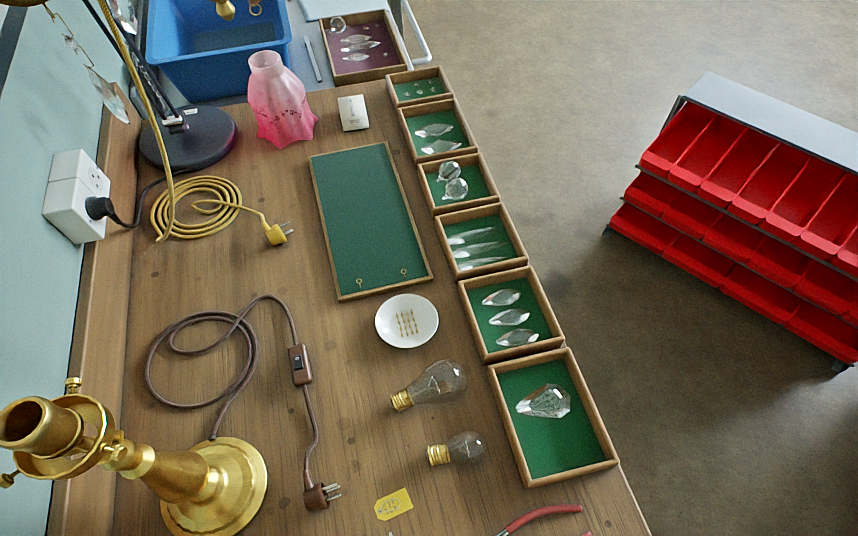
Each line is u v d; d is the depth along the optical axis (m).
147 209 0.860
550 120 2.251
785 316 1.534
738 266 1.710
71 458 0.552
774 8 2.697
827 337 1.492
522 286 0.756
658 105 2.293
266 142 0.945
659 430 1.505
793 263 1.533
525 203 1.993
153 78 0.785
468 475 0.619
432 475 0.619
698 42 2.545
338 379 0.689
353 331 0.728
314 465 0.628
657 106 2.289
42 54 0.723
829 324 1.593
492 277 0.741
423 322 0.731
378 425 0.654
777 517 1.373
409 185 0.880
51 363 0.584
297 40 1.222
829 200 1.430
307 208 0.855
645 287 1.774
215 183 0.890
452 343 0.715
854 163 1.320
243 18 1.245
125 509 0.605
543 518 0.591
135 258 0.805
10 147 0.604
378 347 0.714
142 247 0.817
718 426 1.508
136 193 0.881
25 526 0.490
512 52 2.528
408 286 0.764
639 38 2.573
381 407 0.667
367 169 0.884
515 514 0.594
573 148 2.153
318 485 0.586
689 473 1.438
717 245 1.511
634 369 1.610
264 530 0.590
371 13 1.228
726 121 1.529
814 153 1.346
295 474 0.623
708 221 1.629
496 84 2.394
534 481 0.586
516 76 2.424
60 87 0.750
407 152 0.924
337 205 0.840
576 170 2.084
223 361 0.706
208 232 0.824
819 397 1.550
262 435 0.650
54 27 0.775
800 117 1.419
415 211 0.848
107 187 0.739
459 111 0.938
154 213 0.855
